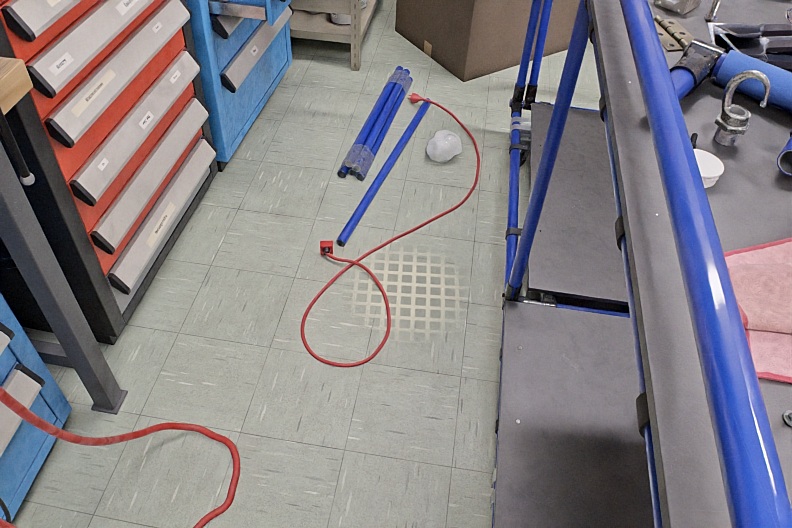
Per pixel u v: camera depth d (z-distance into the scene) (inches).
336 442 53.43
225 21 65.58
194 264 66.51
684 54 26.49
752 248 20.17
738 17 32.45
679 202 17.15
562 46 101.16
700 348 14.17
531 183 68.65
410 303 64.23
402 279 66.41
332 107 87.69
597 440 47.87
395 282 66.08
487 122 86.92
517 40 94.39
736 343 13.64
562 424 48.70
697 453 15.22
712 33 28.83
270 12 62.21
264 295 64.07
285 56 88.59
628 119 25.12
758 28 27.58
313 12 96.19
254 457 52.13
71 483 49.70
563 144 73.90
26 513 47.81
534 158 71.75
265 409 55.25
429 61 97.59
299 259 67.70
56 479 49.84
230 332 60.73
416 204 74.60
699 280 15.13
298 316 62.45
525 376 51.59
